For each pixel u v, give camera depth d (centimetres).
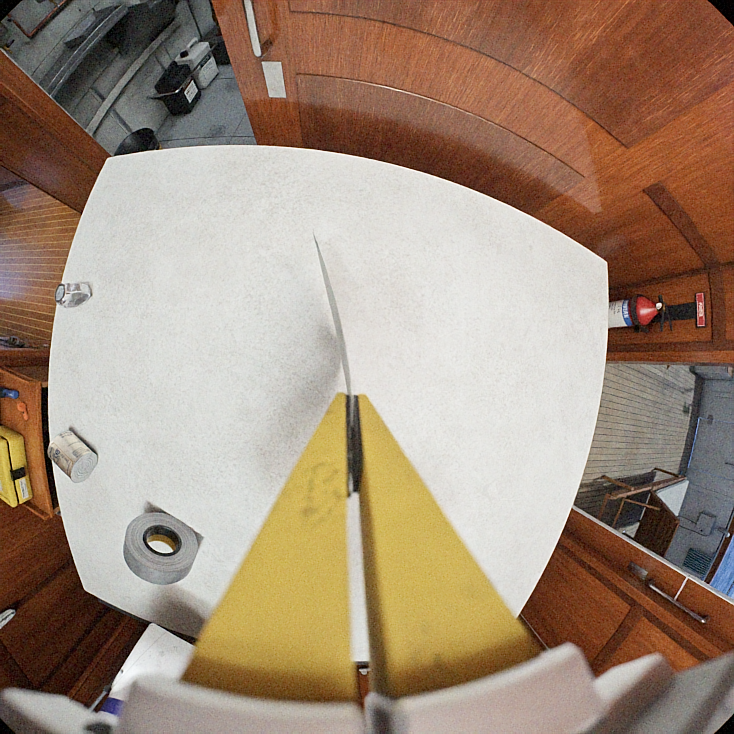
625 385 142.9
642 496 157.2
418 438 45.5
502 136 34.2
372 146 45.7
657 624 28.8
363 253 43.1
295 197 41.1
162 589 39.7
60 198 57.7
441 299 45.1
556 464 50.4
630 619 37.6
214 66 88.4
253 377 41.6
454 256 45.1
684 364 49.8
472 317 45.9
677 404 161.0
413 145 43.3
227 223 39.7
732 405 129.4
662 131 16.2
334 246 42.4
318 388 43.0
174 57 69.5
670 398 157.3
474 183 50.7
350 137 43.6
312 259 42.0
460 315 45.6
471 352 46.1
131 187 35.9
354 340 43.5
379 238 43.3
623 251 55.8
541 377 48.6
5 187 68.2
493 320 46.5
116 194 35.4
